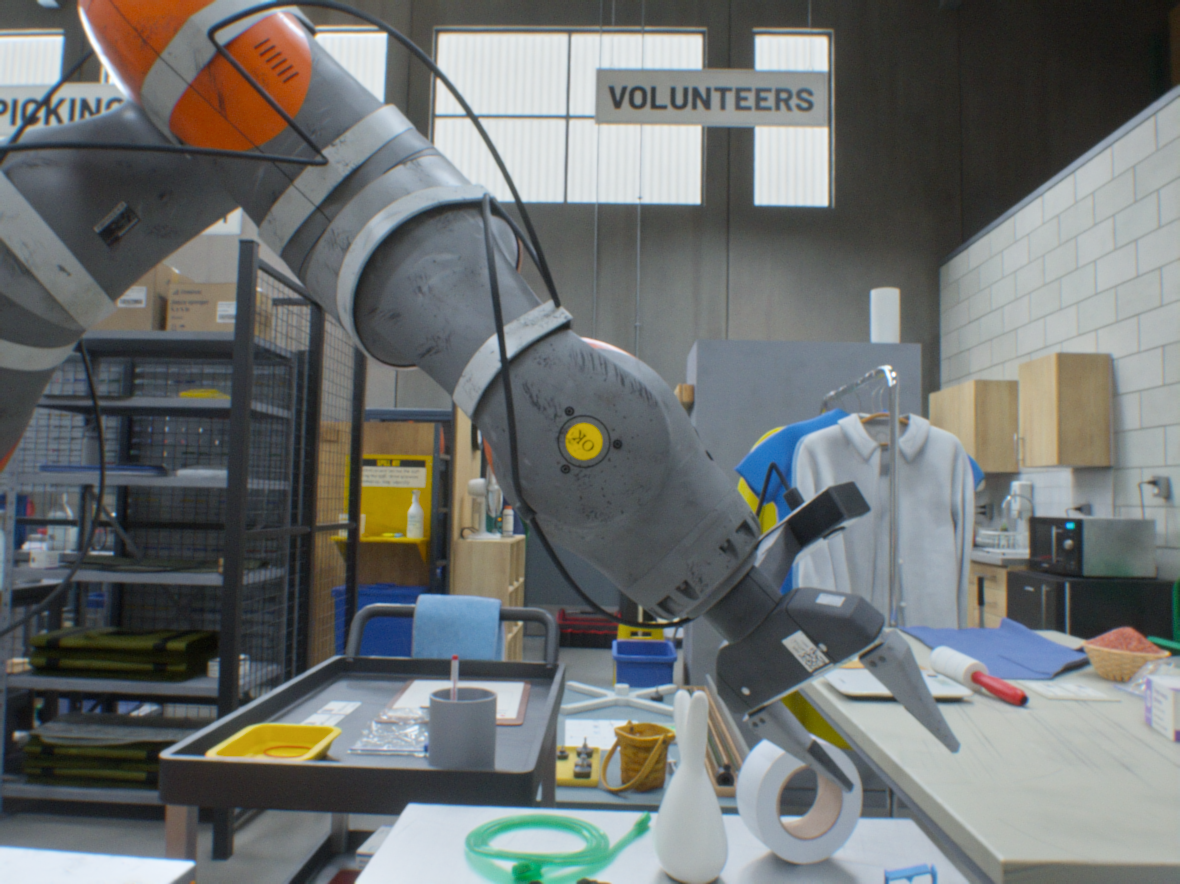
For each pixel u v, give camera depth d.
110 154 0.615
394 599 4.991
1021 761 1.087
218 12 0.517
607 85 4.105
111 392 3.648
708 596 0.552
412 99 7.549
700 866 0.710
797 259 7.359
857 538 2.485
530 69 7.641
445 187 0.559
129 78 0.541
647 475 0.505
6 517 3.025
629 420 0.500
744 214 7.397
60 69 7.666
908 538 2.446
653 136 7.582
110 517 3.479
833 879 0.736
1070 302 5.156
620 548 0.541
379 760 1.138
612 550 0.544
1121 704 1.412
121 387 3.638
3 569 3.014
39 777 3.028
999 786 0.988
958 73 7.422
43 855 0.782
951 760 1.089
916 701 0.522
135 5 0.515
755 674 0.580
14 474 3.034
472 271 0.530
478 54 7.671
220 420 3.622
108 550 3.715
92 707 3.437
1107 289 4.764
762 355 3.474
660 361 7.338
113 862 0.774
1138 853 0.795
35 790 2.964
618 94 4.100
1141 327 4.434
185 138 0.550
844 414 2.692
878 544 2.462
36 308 0.594
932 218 7.348
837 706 1.381
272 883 2.576
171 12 0.514
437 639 1.704
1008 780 1.011
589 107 7.604
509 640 4.959
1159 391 4.273
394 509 5.311
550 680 1.658
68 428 3.635
